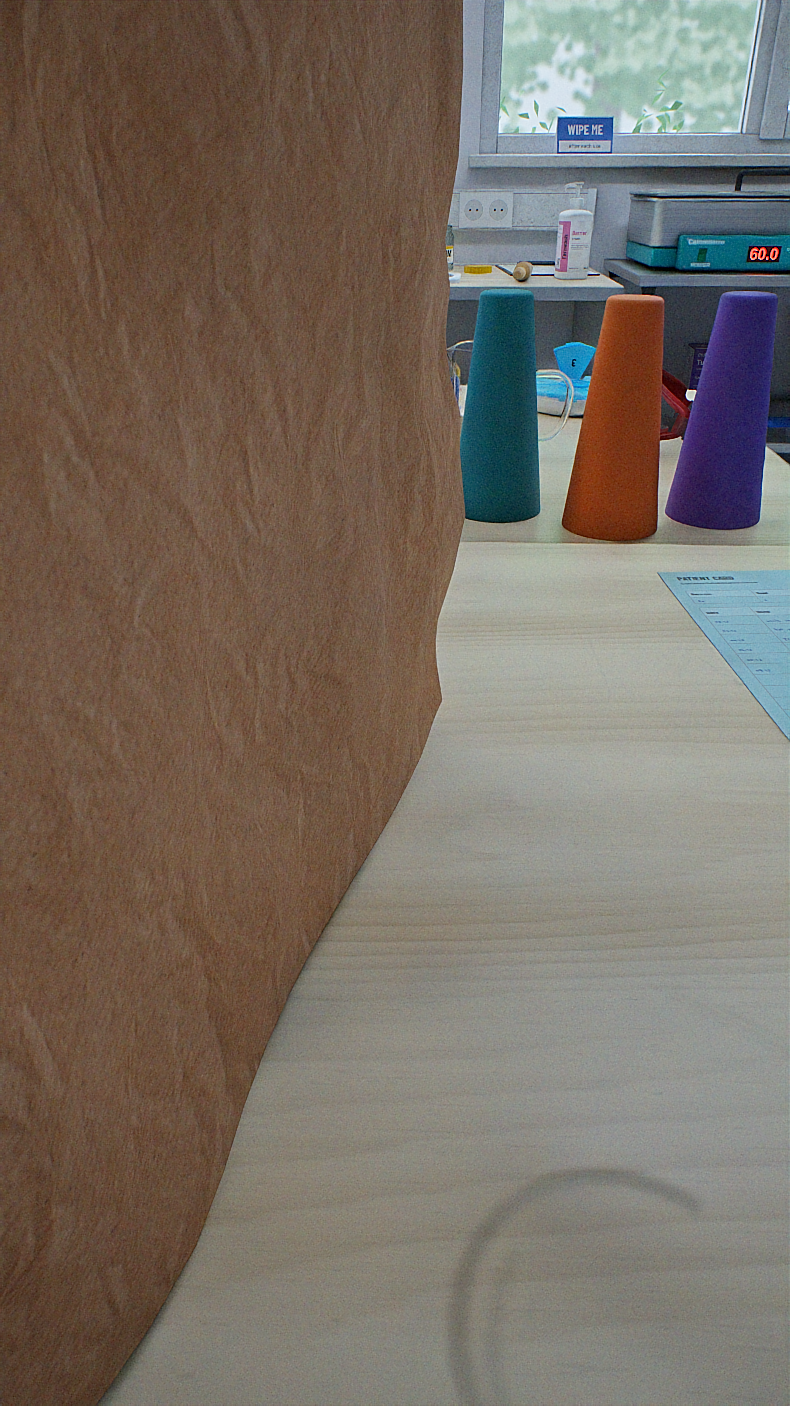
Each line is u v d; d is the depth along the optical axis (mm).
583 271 2207
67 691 121
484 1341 165
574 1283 173
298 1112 205
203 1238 181
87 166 116
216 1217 185
